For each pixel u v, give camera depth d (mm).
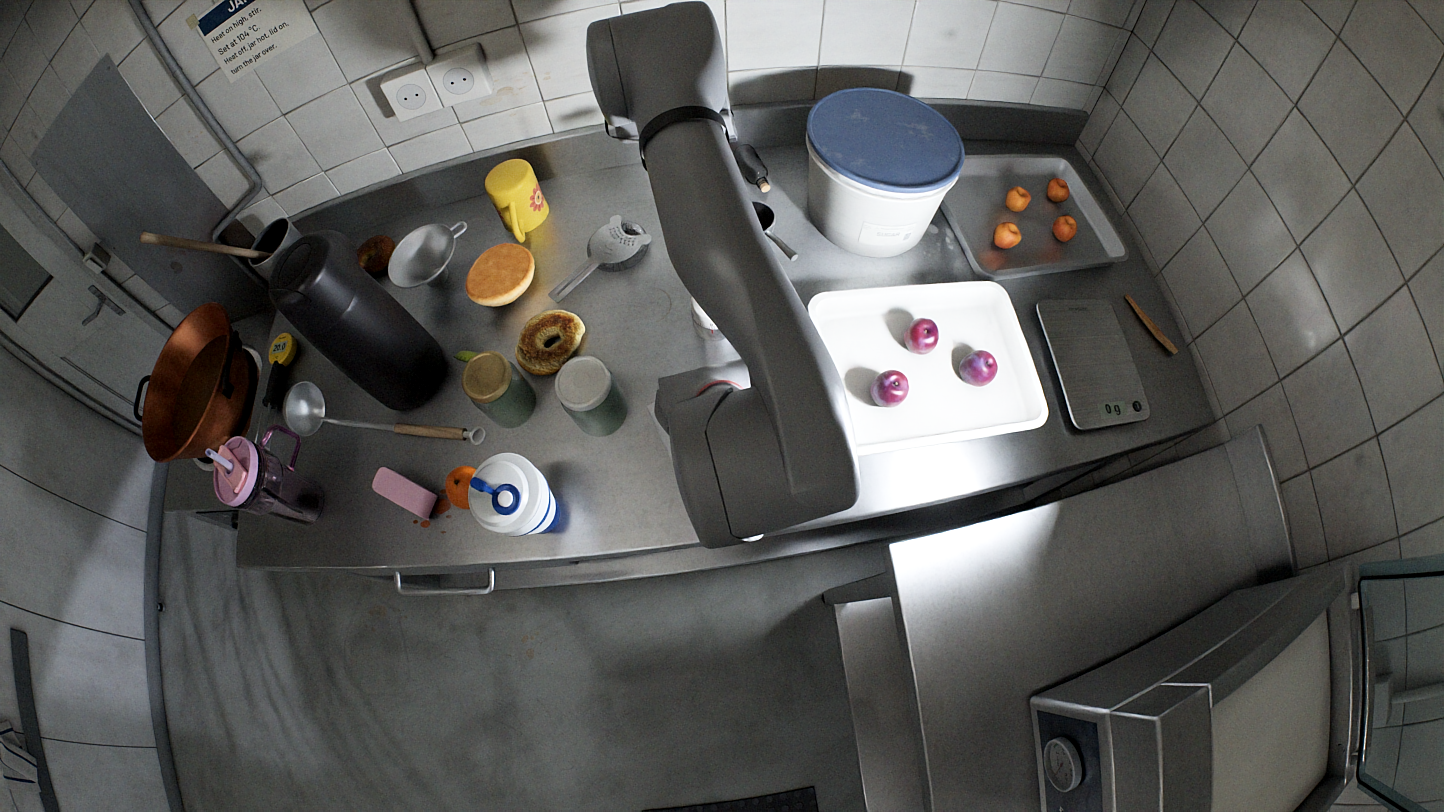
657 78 229
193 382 827
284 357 730
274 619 1326
